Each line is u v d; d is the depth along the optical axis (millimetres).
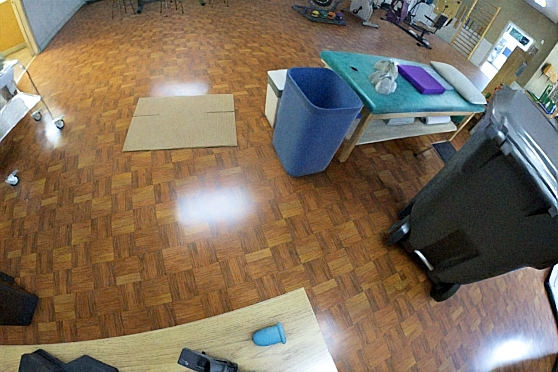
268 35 2955
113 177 1424
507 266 745
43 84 1885
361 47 3335
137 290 1089
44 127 1558
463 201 864
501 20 3968
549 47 1126
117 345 381
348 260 1369
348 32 3686
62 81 1934
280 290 1221
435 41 5546
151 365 376
